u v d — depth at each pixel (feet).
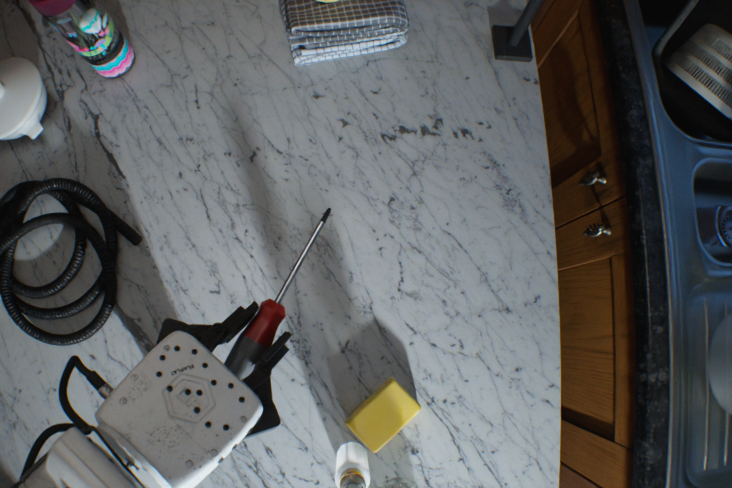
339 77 2.151
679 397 1.840
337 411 1.908
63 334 1.900
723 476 1.810
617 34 2.143
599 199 2.511
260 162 2.076
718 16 2.320
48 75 2.143
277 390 1.918
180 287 1.980
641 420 1.889
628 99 2.081
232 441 1.069
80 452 0.739
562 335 3.009
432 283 2.002
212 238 2.017
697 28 2.422
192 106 2.117
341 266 2.007
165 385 1.066
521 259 2.025
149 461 0.952
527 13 1.901
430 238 2.033
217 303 1.972
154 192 2.047
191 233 2.019
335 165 2.079
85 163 2.065
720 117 2.425
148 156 2.074
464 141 2.110
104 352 1.926
